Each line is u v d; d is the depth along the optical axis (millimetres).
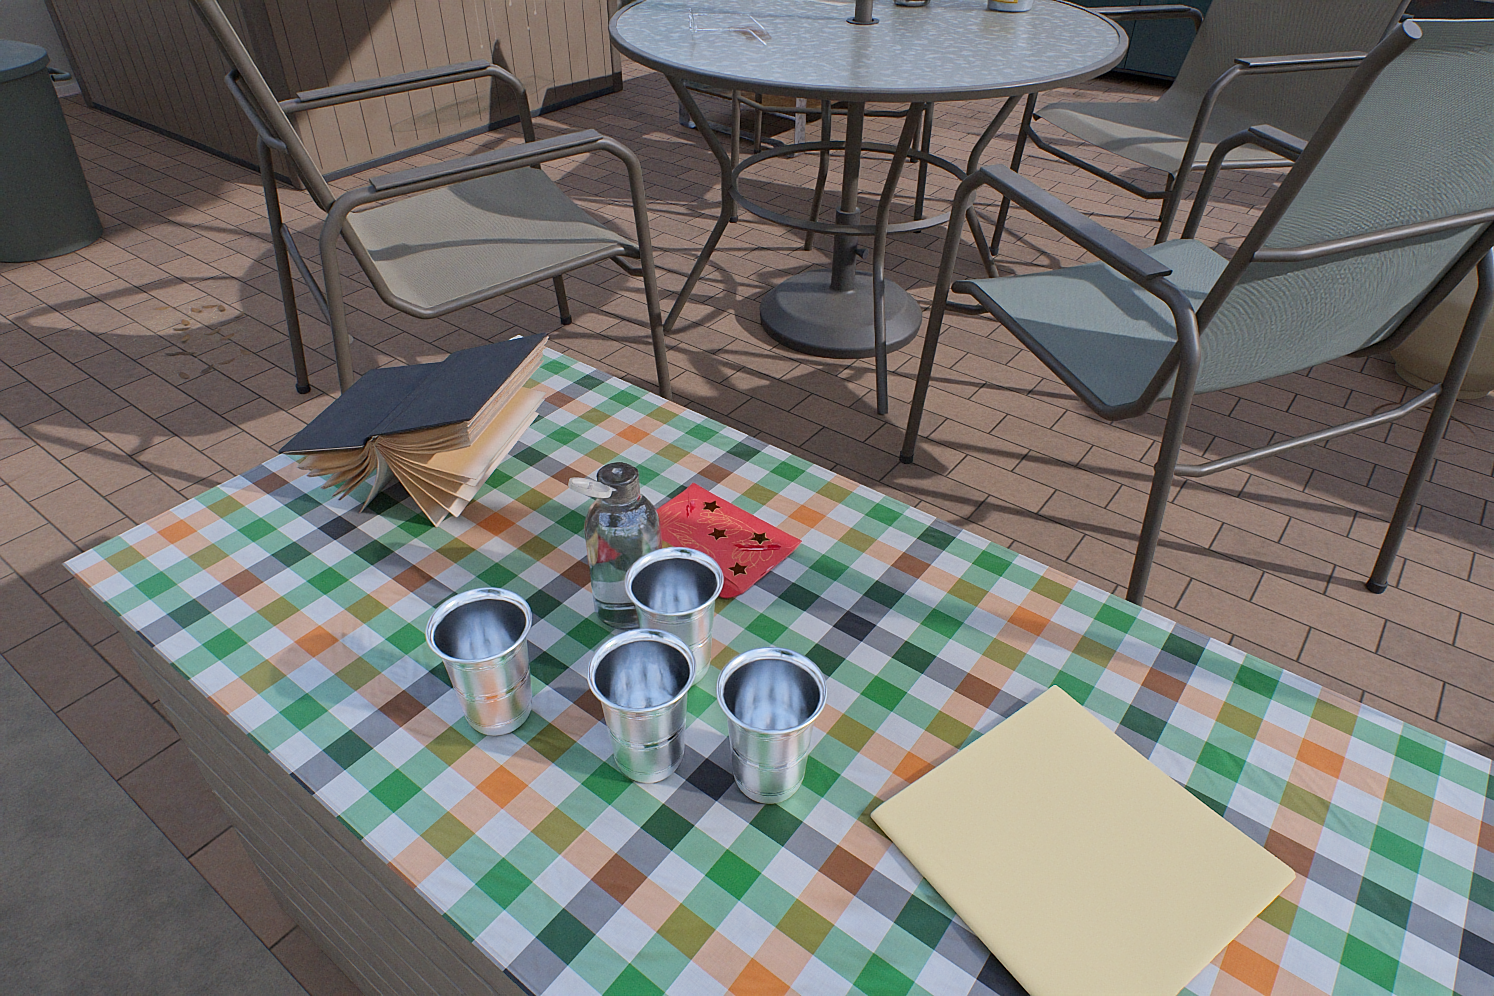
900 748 706
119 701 1472
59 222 2739
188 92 3366
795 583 847
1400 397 2195
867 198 3177
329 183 3265
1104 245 1290
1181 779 686
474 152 3528
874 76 1687
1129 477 1945
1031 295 1663
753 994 565
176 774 1367
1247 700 744
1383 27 2195
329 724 722
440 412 839
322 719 725
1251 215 3073
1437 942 592
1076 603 829
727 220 2268
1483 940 593
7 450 2002
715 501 933
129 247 2832
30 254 2734
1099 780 677
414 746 706
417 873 626
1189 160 2128
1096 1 4179
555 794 674
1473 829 655
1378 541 1789
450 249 1875
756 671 656
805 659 643
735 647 786
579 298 2578
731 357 2328
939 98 1622
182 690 796
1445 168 1144
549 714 730
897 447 2026
